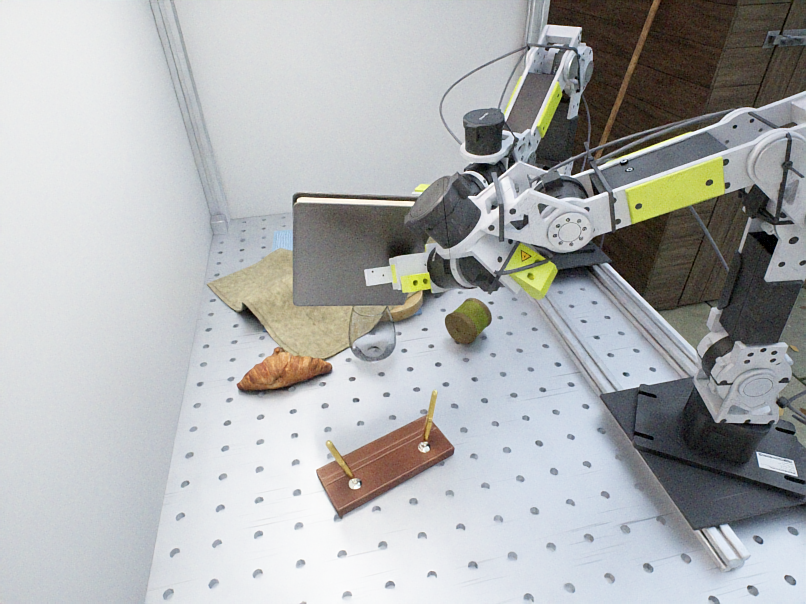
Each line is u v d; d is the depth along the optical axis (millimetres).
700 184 458
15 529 389
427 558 627
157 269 820
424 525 662
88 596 476
